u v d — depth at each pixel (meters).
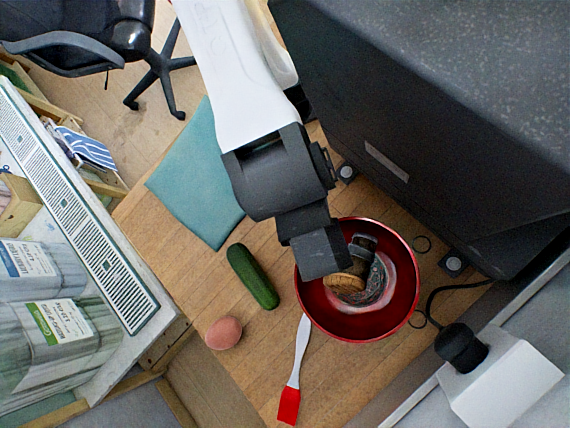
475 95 0.174
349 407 0.547
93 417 1.201
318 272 0.289
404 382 0.476
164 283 0.696
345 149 0.517
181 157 0.724
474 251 0.421
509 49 0.172
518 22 0.172
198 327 0.656
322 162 0.243
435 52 0.183
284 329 0.601
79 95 2.080
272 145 0.250
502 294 0.440
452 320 0.519
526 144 0.166
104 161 1.605
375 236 0.551
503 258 0.409
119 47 1.280
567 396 0.228
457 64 0.179
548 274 0.390
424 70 0.185
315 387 0.569
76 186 1.340
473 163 0.225
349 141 0.452
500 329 0.302
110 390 1.276
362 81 0.255
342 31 0.214
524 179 0.192
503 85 0.170
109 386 1.149
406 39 0.190
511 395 0.253
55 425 1.063
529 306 0.383
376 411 0.474
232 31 0.226
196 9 0.225
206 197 0.689
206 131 0.713
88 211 1.275
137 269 1.185
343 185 0.606
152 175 0.742
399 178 0.409
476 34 0.178
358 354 0.555
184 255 0.691
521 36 0.171
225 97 0.235
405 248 0.491
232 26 0.225
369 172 0.521
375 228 0.530
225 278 0.653
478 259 0.439
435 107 0.203
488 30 0.176
